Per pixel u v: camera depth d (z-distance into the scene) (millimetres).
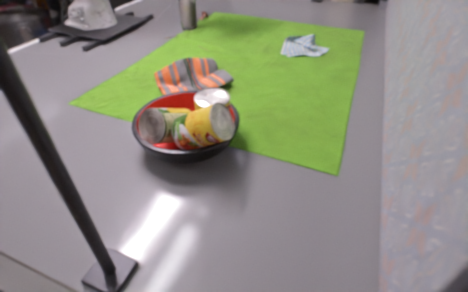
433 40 511
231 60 1060
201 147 583
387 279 416
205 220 532
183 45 1167
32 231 512
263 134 726
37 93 876
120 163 645
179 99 751
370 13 1513
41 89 894
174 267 463
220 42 1193
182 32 1281
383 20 1425
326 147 689
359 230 517
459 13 417
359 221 532
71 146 689
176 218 535
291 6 1606
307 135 724
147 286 441
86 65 1025
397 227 433
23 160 651
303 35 1260
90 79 945
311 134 727
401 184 470
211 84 882
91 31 1213
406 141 508
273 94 876
